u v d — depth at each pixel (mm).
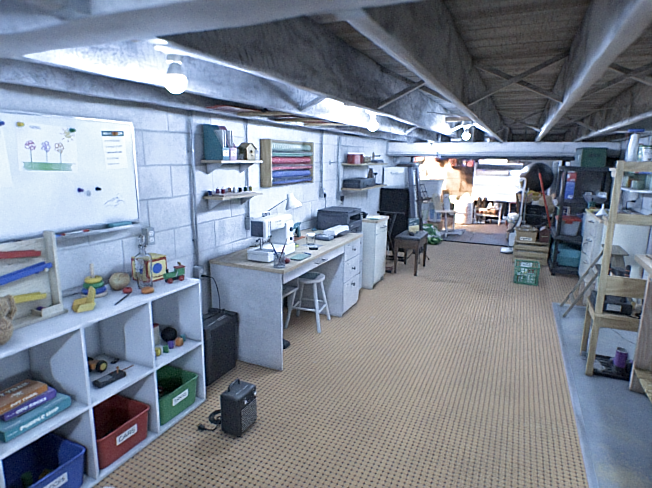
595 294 3054
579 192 6140
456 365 3089
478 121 2811
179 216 2802
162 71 1494
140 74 1412
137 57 1395
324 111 2712
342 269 3896
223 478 1980
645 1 665
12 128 1826
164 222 2687
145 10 721
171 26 807
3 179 1813
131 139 2384
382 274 5097
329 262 3938
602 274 2831
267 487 1930
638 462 2127
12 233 1866
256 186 3588
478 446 2223
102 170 2238
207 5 688
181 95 2200
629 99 2765
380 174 6723
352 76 1898
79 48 1213
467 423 2415
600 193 5502
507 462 2108
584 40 1352
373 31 827
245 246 3525
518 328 3779
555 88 2548
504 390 2764
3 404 1651
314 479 1981
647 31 1599
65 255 2113
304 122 3384
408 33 987
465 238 7904
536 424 2414
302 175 4156
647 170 2630
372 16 758
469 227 9173
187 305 2512
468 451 2184
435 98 3463
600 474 2044
